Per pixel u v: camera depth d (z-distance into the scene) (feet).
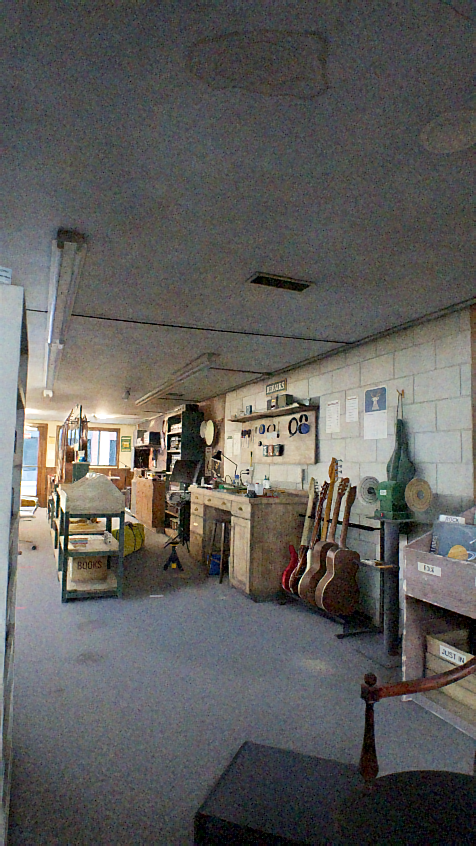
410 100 4.182
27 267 8.128
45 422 39.243
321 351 13.755
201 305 9.984
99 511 13.470
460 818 3.217
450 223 6.336
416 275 8.124
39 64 3.856
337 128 4.588
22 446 6.297
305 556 12.880
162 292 9.260
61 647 9.823
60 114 4.453
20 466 6.272
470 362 9.475
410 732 6.875
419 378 10.744
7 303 3.987
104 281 8.735
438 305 9.593
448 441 9.883
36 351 14.485
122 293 9.351
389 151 4.906
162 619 11.847
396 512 9.800
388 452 11.589
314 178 5.432
